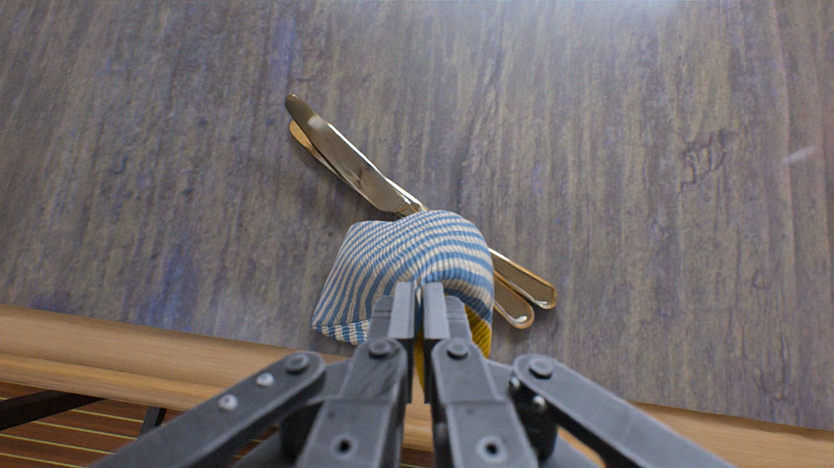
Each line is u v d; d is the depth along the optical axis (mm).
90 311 237
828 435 218
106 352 234
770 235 241
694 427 220
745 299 233
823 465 215
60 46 279
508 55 272
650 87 265
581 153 255
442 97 266
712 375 223
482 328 134
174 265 242
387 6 283
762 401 220
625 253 240
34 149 262
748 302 232
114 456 56
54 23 284
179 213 250
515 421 57
